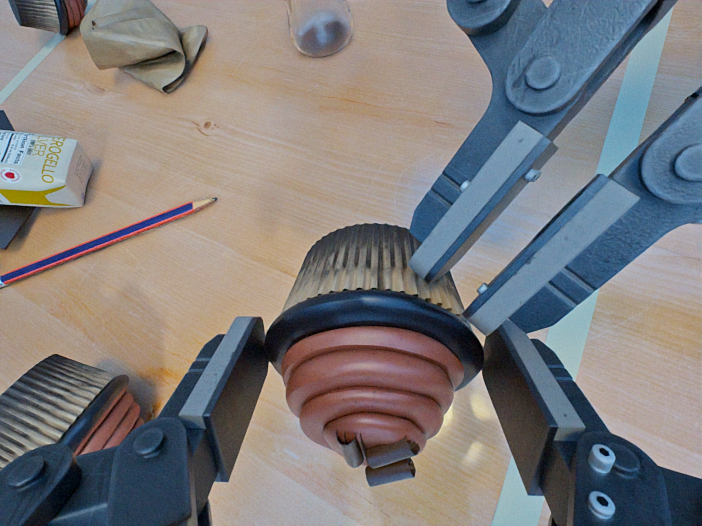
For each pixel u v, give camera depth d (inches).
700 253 6.85
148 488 2.26
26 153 9.33
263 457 6.94
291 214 9.03
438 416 3.56
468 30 2.52
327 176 9.28
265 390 7.44
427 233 3.11
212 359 3.39
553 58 2.18
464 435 6.44
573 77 2.19
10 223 10.19
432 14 10.90
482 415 6.50
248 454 7.02
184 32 12.23
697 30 8.83
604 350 6.53
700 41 8.69
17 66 14.42
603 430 2.75
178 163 10.52
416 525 6.06
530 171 2.63
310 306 3.44
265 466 6.87
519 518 5.83
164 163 10.63
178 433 2.62
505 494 5.98
